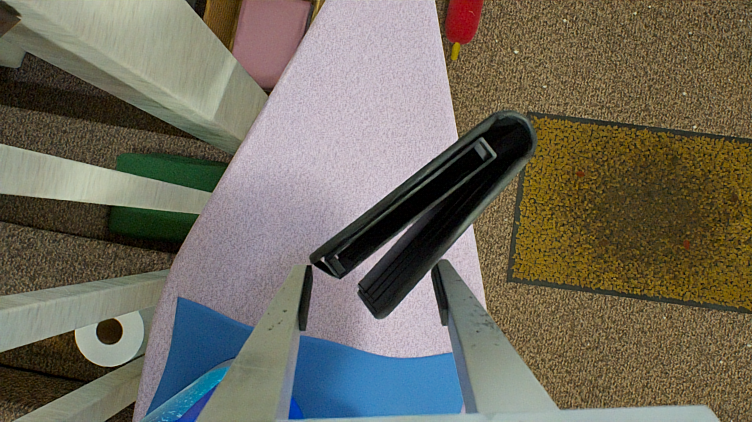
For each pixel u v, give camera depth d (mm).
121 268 1037
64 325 500
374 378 562
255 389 147
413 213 203
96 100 1459
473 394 142
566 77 1428
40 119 1257
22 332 442
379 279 232
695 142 1408
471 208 191
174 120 745
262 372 153
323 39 577
